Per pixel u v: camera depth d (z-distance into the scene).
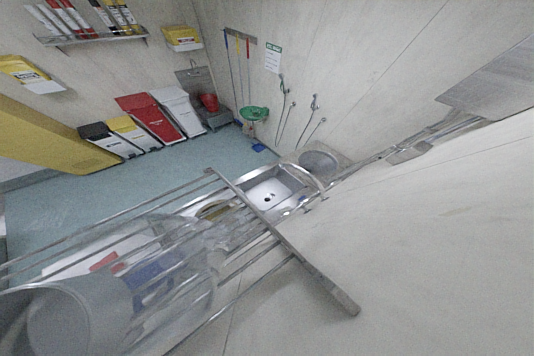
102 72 1.403
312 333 0.112
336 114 1.059
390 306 0.098
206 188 1.939
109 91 1.554
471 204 0.141
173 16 1.336
